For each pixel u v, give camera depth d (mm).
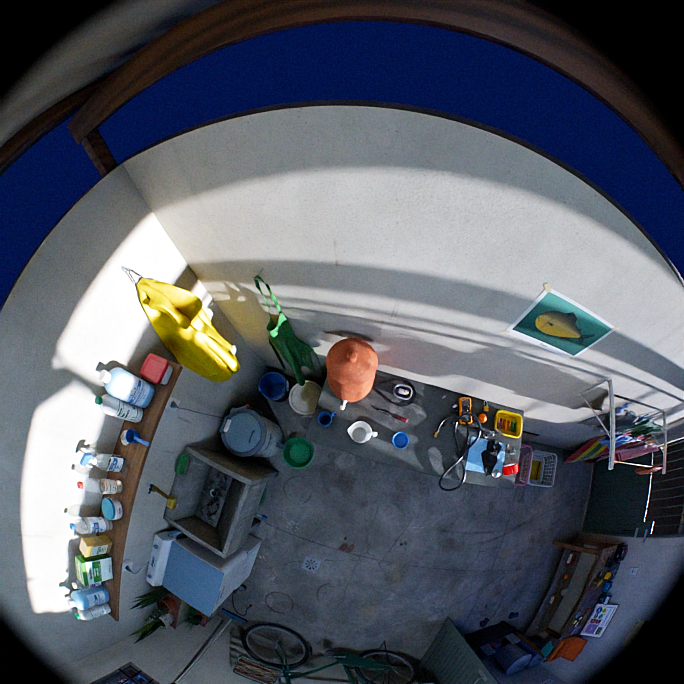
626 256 242
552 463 1663
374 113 315
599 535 939
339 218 623
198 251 958
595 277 368
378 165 435
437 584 1484
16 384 330
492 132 258
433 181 422
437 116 278
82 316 594
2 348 262
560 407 1076
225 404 1856
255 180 558
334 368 1086
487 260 552
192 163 513
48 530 352
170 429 1256
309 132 393
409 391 1460
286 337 1422
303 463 2112
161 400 920
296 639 1299
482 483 1185
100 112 217
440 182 416
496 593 1276
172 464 1306
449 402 1423
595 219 251
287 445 2139
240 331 1752
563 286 469
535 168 264
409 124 315
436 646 1018
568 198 266
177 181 586
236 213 698
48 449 462
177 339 1114
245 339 1884
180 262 1034
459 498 1843
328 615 1444
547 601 872
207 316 1367
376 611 1428
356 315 1068
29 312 357
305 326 1334
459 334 913
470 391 1367
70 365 574
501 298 647
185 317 929
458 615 1248
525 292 574
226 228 779
